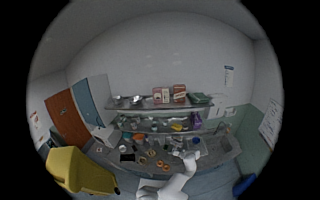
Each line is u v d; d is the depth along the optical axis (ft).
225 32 1.245
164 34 1.922
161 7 1.203
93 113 2.273
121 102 2.689
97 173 1.675
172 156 2.528
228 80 2.092
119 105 2.495
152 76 2.591
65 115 3.056
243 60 1.450
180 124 2.709
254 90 1.597
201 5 0.681
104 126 2.476
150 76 2.601
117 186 2.067
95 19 0.929
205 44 1.800
